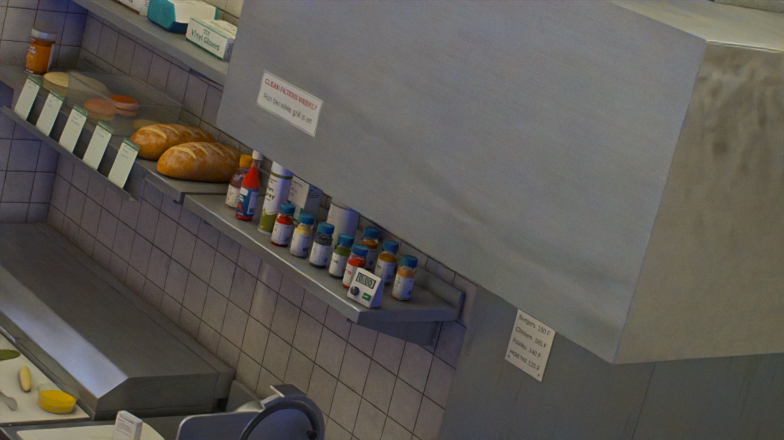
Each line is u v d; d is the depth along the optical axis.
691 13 2.814
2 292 5.121
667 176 2.588
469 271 2.914
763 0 3.166
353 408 4.502
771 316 2.894
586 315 2.708
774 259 2.840
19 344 4.956
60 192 5.678
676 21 2.652
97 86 5.298
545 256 2.779
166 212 5.188
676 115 2.574
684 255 2.683
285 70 3.313
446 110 2.963
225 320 4.946
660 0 2.882
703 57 2.542
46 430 4.456
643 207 2.621
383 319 4.036
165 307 5.186
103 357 4.759
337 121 3.190
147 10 4.961
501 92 2.860
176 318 5.140
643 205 2.621
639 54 2.631
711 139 2.623
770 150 2.727
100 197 5.482
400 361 4.362
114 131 4.960
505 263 2.848
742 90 2.628
